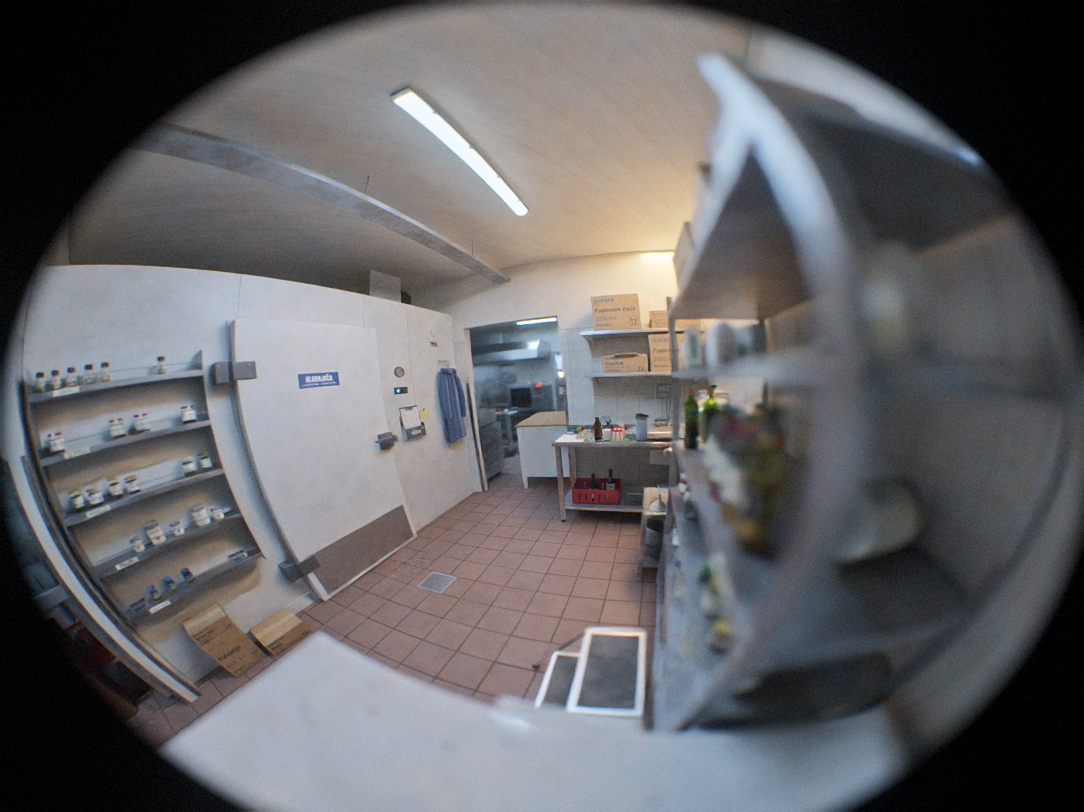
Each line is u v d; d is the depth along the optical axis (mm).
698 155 809
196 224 605
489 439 3718
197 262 948
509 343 5777
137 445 565
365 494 1850
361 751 174
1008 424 120
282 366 1247
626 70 299
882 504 282
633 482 2882
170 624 474
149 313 520
